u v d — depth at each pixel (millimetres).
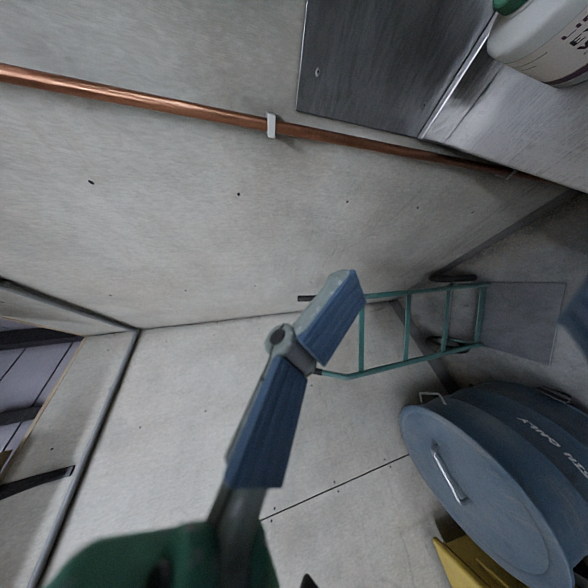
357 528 563
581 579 398
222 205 346
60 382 671
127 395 680
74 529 477
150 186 290
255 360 847
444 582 524
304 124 256
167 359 785
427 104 260
